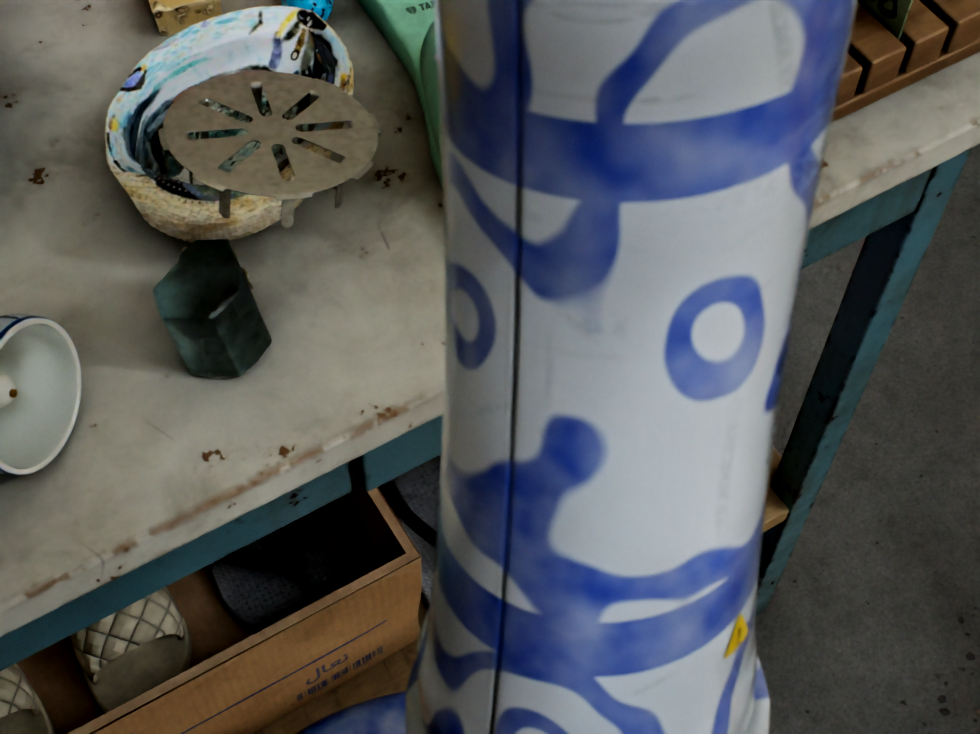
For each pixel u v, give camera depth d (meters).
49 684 1.110
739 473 0.308
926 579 1.441
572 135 0.254
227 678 0.992
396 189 0.726
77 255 0.699
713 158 0.255
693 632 0.324
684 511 0.303
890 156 0.742
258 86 0.704
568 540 0.306
